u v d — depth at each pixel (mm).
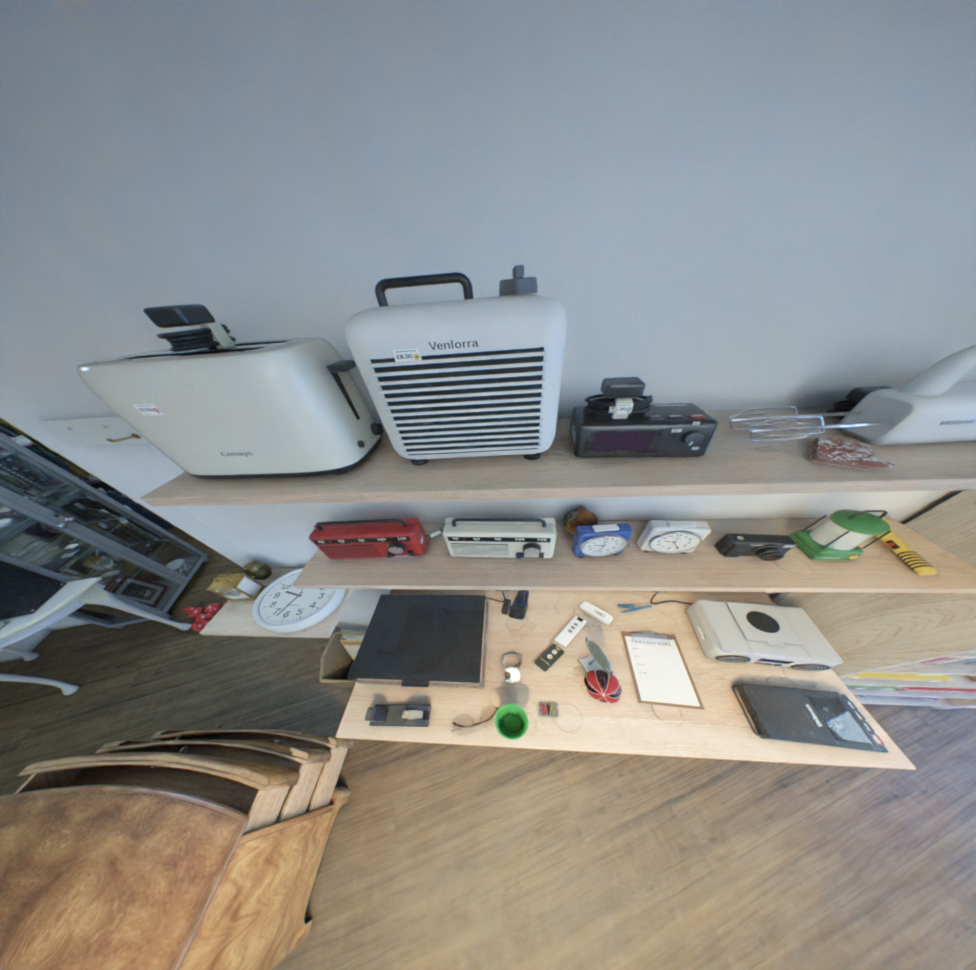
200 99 278
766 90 262
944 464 335
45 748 1422
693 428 355
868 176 298
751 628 863
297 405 328
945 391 338
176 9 244
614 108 273
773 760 709
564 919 941
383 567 693
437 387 313
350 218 339
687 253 351
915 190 304
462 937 928
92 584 1472
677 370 460
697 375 465
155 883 681
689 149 290
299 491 386
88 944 620
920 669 812
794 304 386
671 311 398
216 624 906
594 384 483
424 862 1056
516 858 1049
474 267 369
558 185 312
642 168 300
